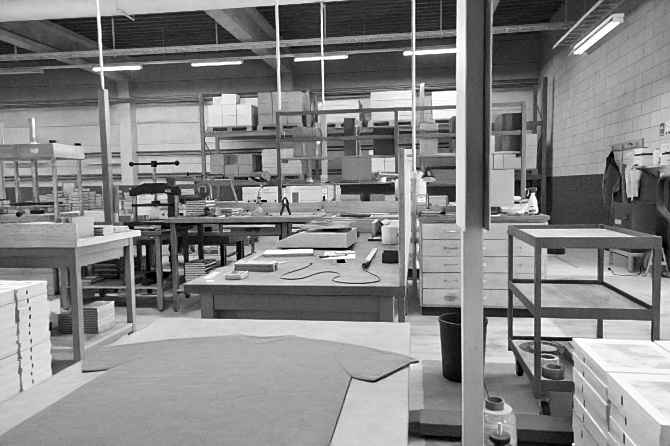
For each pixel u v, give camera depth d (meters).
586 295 2.966
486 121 1.025
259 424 0.876
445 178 5.515
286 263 2.161
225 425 0.875
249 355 1.232
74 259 3.156
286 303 1.743
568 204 11.336
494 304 4.691
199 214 5.211
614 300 2.835
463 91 1.009
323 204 5.586
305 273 1.905
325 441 0.815
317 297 1.726
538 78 14.028
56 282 5.528
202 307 1.783
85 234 3.281
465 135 0.991
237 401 0.971
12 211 10.803
